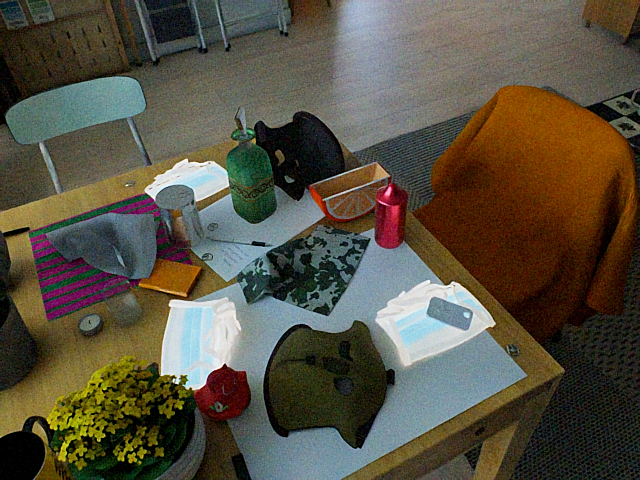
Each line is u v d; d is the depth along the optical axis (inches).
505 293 52.92
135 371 29.64
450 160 64.35
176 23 127.37
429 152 100.85
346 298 39.48
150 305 39.78
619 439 60.89
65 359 36.72
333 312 38.62
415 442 31.66
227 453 31.63
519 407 35.53
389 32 138.62
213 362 35.82
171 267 41.79
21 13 111.89
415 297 37.44
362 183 46.34
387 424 32.47
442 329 36.67
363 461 30.95
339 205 43.52
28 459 29.77
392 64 126.34
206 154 53.07
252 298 39.47
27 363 35.70
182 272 41.39
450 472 59.26
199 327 37.53
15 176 100.97
